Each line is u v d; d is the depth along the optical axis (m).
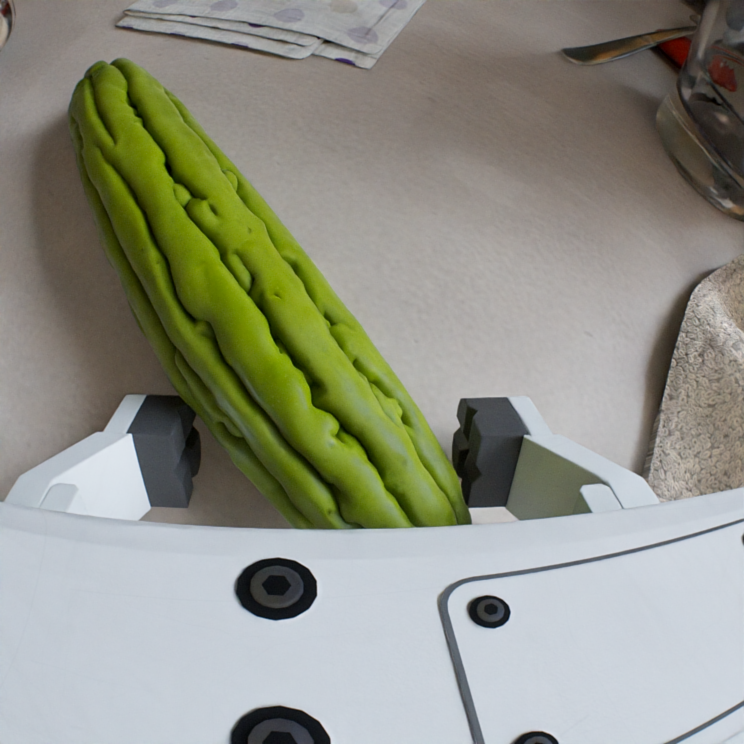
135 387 0.113
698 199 0.158
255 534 0.055
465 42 0.164
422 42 0.161
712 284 0.137
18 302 0.114
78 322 0.115
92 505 0.076
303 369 0.085
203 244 0.085
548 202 0.144
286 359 0.083
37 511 0.051
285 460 0.083
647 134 0.164
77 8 0.154
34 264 0.118
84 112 0.096
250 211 0.092
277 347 0.084
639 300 0.139
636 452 0.125
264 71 0.147
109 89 0.097
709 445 0.119
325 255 0.129
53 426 0.107
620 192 0.151
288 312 0.084
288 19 0.151
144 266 0.085
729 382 0.116
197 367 0.084
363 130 0.143
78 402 0.110
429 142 0.145
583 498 0.074
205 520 0.107
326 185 0.135
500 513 0.116
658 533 0.055
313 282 0.092
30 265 0.118
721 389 0.117
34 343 0.112
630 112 0.166
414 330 0.126
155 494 0.090
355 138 0.142
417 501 0.086
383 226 0.134
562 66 0.168
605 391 0.129
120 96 0.097
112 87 0.098
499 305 0.131
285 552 0.052
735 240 0.156
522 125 0.153
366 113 0.145
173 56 0.146
